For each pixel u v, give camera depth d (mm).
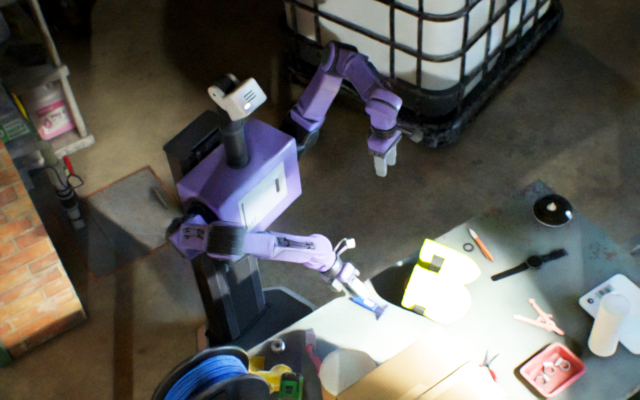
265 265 3726
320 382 2367
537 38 4431
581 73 4413
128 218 3948
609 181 3927
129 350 3486
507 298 2512
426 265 2549
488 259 2607
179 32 4828
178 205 3983
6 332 3380
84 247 3852
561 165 4008
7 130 4042
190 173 2438
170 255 3792
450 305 2426
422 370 2056
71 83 4591
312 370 2393
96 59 4711
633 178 3930
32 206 3065
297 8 4111
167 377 1796
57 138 4218
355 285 2442
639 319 2421
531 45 4401
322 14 3975
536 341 2413
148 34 4831
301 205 3939
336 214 3892
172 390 1810
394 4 3643
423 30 3680
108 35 4844
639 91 4300
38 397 3372
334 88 2486
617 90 4315
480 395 2006
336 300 2541
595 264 2574
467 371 2048
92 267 3775
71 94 4028
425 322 2474
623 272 2549
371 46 3952
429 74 3841
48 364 3466
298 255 2294
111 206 4004
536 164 4021
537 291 2522
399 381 2041
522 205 2739
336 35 4057
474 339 2428
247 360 1928
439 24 3629
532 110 4258
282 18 4313
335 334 2465
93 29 4886
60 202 4036
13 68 3902
